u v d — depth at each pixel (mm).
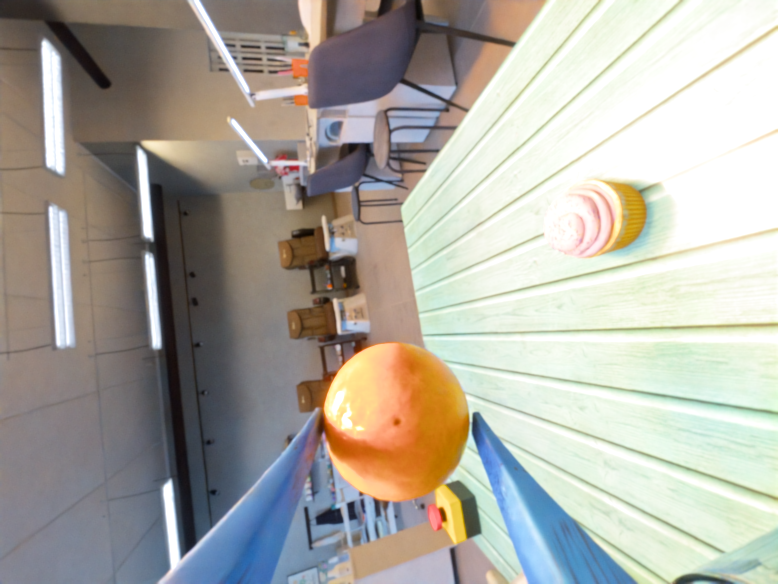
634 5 220
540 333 356
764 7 161
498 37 1400
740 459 195
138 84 4701
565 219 237
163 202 6348
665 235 222
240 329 6407
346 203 5847
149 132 4657
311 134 2227
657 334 235
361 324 5129
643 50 219
